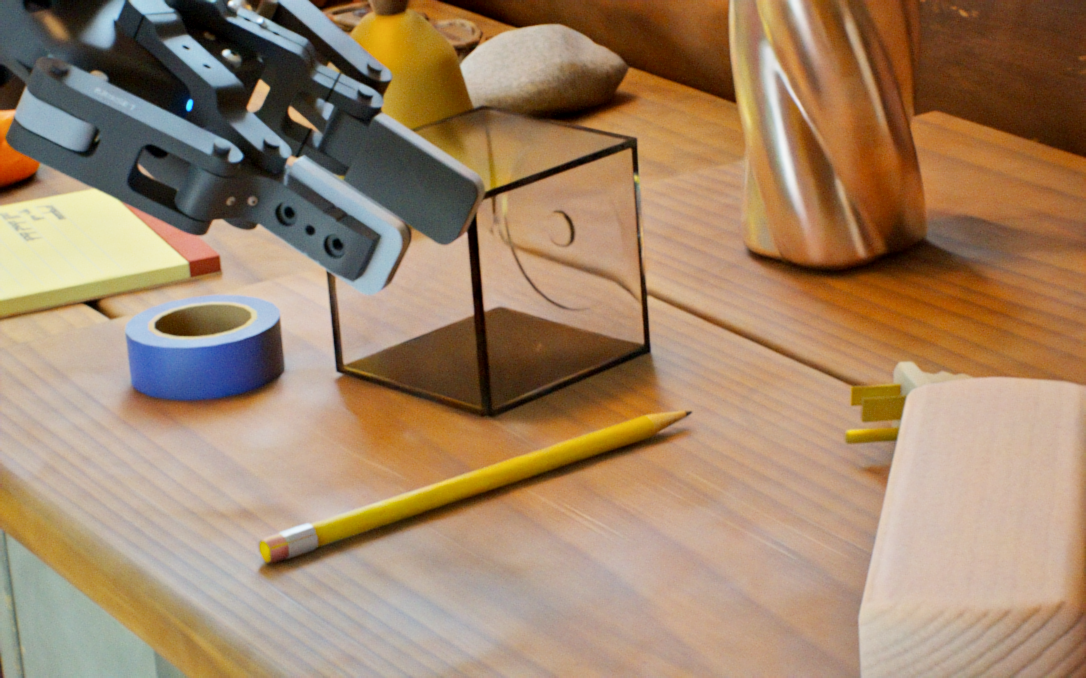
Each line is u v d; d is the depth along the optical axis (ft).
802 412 3.475
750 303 3.813
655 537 3.188
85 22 2.931
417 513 3.280
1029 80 4.531
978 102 4.658
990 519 2.713
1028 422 2.911
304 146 3.064
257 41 3.024
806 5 3.774
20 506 3.447
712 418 3.478
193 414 3.605
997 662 2.551
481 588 3.103
